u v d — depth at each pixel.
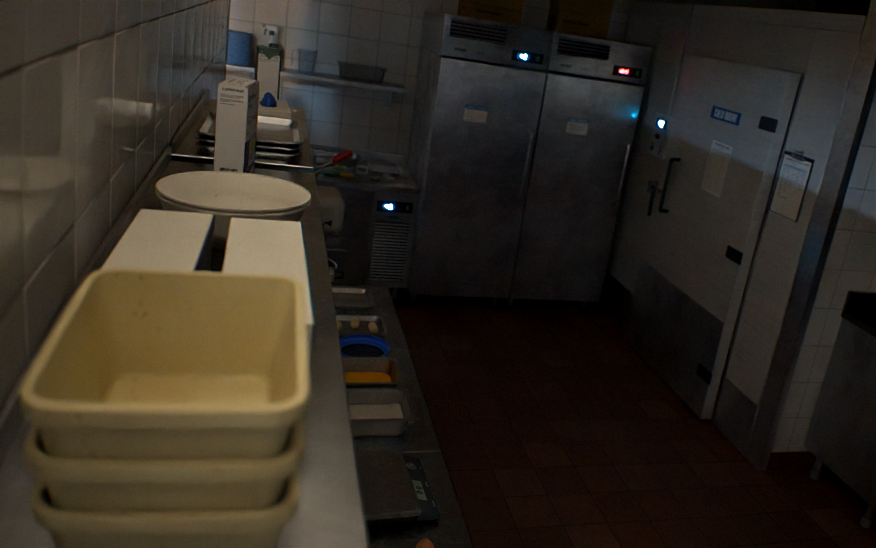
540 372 4.529
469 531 3.062
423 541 1.586
